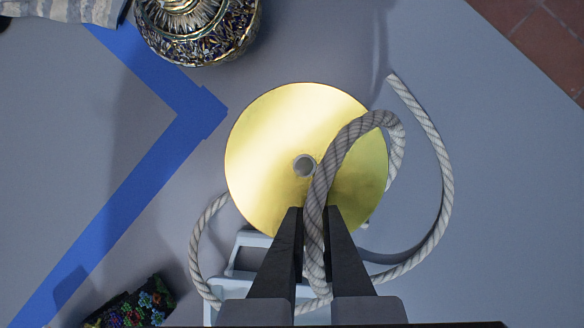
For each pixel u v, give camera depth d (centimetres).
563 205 28.0
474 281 29.3
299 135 17.2
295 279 12.3
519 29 102.5
